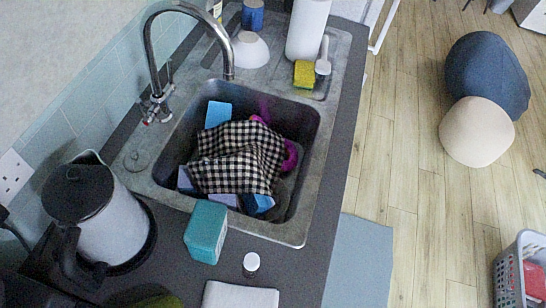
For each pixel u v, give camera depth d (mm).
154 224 653
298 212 732
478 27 3234
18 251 566
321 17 898
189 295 602
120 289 589
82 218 446
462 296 1549
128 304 576
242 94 971
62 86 190
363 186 1874
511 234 1797
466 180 1993
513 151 2207
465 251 1701
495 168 2086
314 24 911
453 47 2410
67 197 454
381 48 2704
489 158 1889
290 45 1001
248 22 1077
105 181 481
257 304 601
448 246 1708
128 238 555
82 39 195
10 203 520
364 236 1685
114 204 490
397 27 2953
